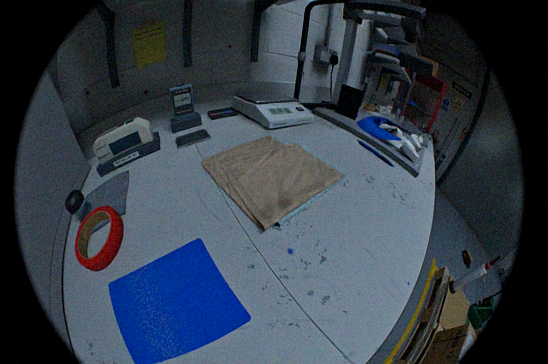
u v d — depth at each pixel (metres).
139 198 0.186
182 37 0.256
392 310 0.099
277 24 0.357
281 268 0.143
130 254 0.125
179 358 0.063
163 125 0.394
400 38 0.465
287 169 0.243
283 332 0.097
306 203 0.196
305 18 0.270
